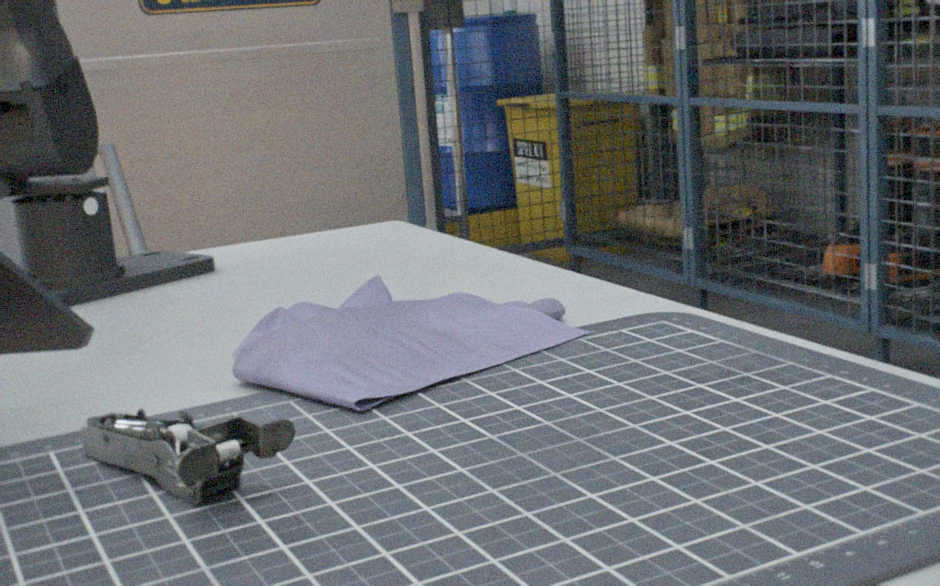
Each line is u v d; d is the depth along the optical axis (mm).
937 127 3185
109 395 597
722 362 567
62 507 449
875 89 2790
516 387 552
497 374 574
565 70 4067
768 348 584
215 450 422
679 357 580
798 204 3697
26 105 774
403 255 897
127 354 672
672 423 490
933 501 400
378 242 957
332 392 539
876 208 2844
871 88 2800
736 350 585
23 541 421
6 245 1404
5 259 514
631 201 4593
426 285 791
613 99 3766
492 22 4743
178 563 394
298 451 489
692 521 397
